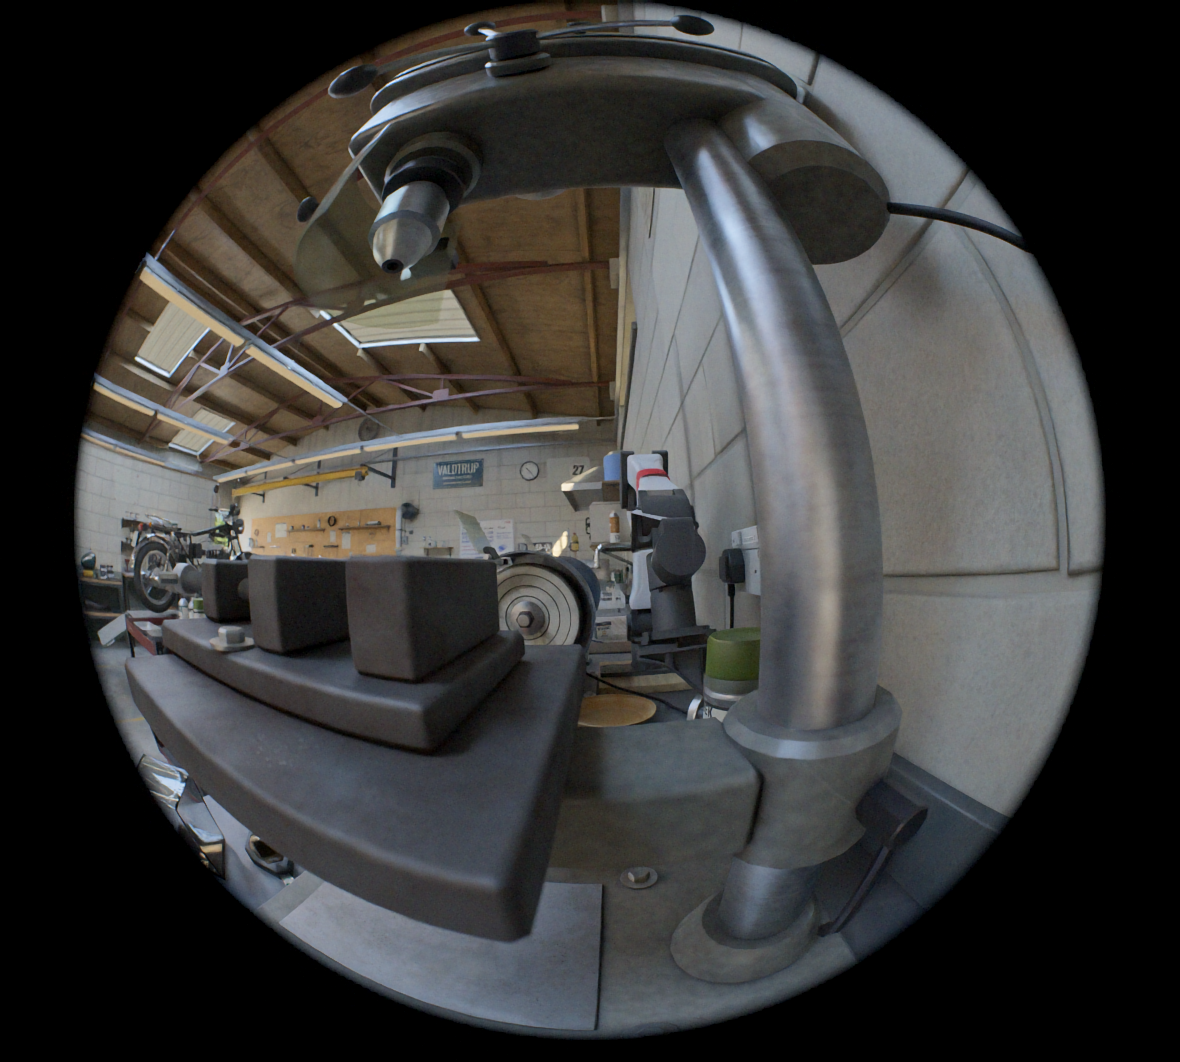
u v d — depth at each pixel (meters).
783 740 0.092
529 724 0.093
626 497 0.753
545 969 0.083
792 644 0.104
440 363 4.456
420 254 0.148
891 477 0.230
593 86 0.104
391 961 0.057
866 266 0.197
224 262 1.613
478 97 0.104
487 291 2.965
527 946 0.104
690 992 0.054
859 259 0.202
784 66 0.096
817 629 0.098
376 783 0.053
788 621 0.106
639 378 2.069
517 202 1.867
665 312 1.088
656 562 0.432
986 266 0.071
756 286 0.113
